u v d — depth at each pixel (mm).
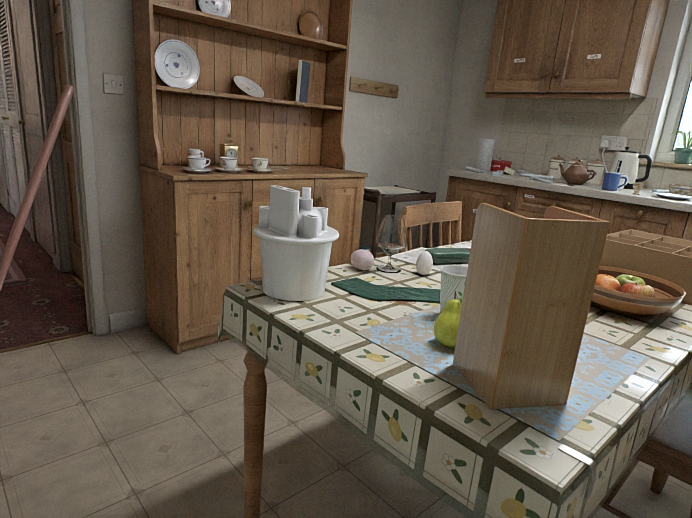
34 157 3561
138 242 2428
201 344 2360
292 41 2630
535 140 3353
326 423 1836
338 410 836
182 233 2106
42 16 2829
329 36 2841
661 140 2907
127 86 2205
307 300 1056
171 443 1657
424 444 756
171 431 1719
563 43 2836
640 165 2887
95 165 2199
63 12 2003
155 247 2298
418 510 1448
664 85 2749
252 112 2638
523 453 597
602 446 627
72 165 2965
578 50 2780
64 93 1485
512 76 3105
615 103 2944
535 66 2980
